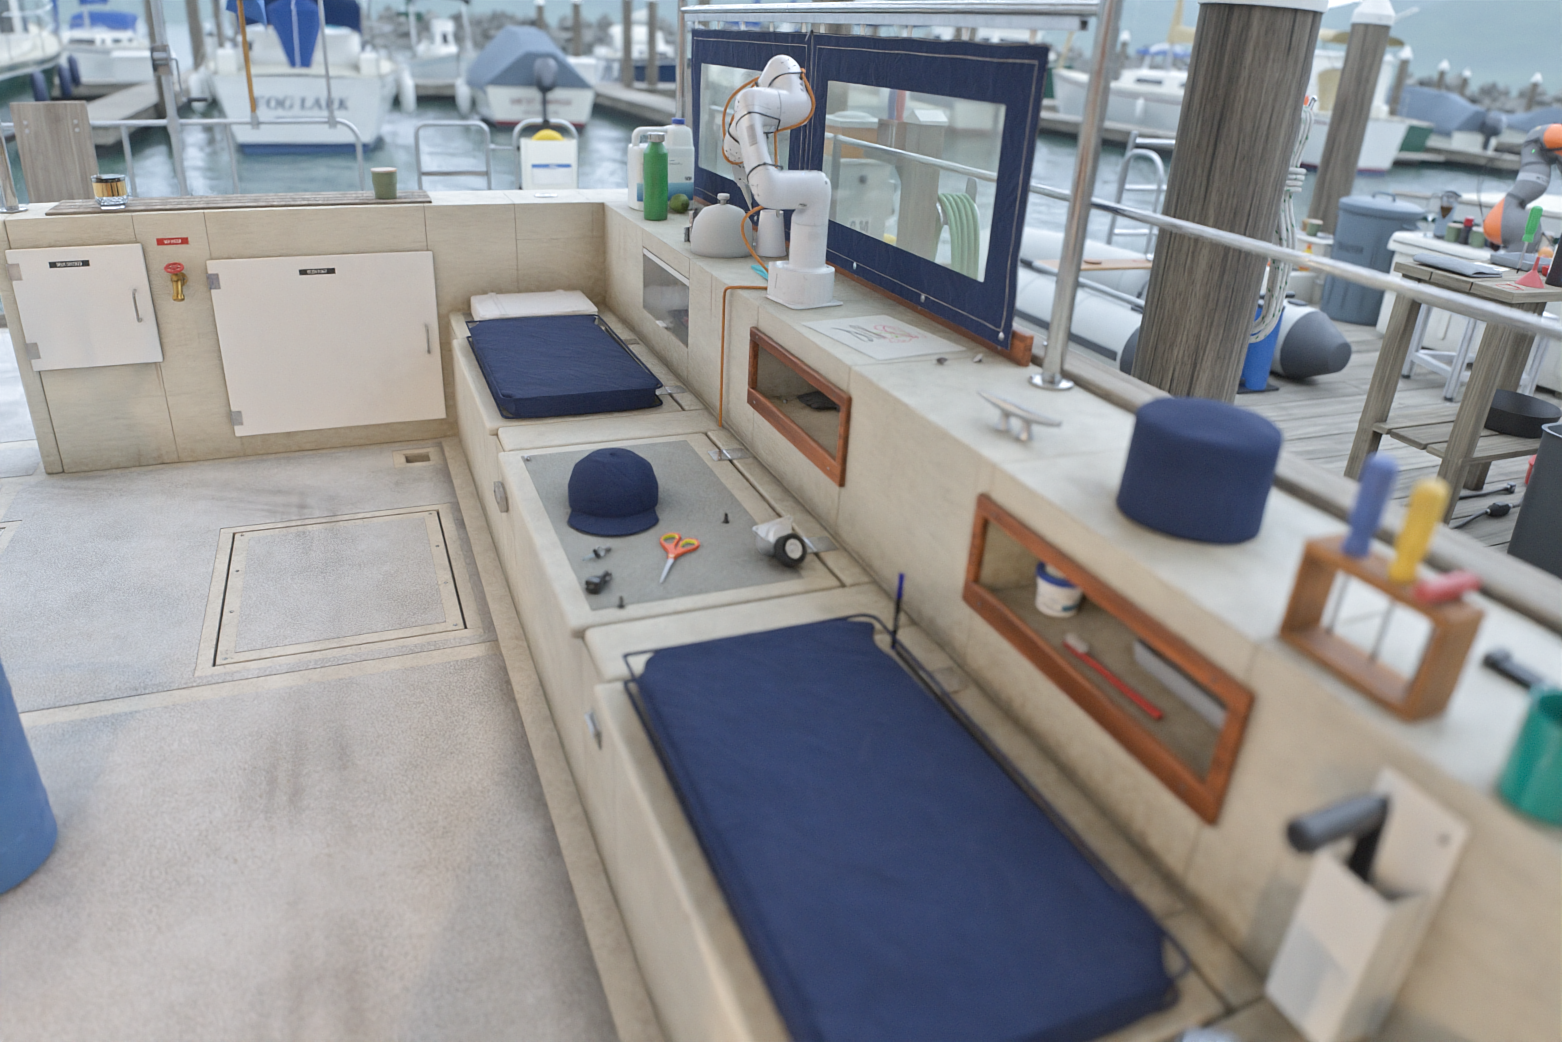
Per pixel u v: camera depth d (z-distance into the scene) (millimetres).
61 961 1523
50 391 3037
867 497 1861
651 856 1390
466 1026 1482
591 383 2602
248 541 2813
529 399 2489
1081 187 1665
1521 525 2982
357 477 3236
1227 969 1093
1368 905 881
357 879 1727
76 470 3158
